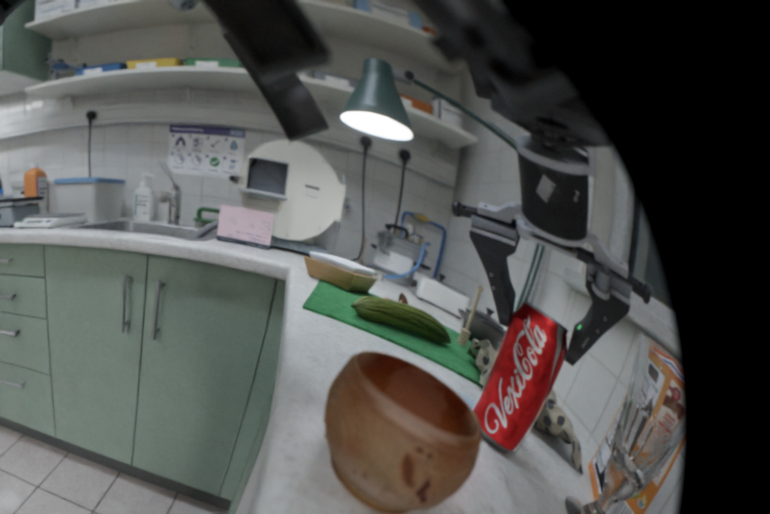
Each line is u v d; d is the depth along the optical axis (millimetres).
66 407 1274
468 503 130
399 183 746
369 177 799
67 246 919
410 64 422
